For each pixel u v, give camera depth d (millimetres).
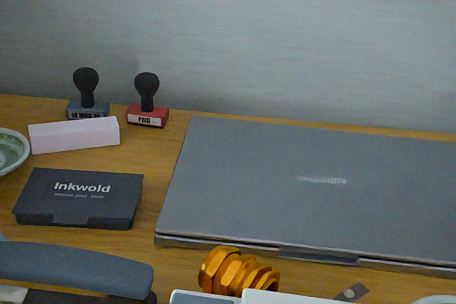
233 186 708
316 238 649
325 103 883
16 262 545
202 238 650
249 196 696
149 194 722
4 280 557
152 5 821
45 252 556
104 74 875
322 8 813
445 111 881
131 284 554
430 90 866
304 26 826
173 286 614
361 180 734
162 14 826
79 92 891
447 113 883
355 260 653
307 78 864
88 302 581
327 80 864
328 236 653
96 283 548
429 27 820
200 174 721
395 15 813
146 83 795
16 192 709
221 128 800
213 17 825
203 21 829
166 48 851
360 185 726
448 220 688
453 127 893
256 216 670
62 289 563
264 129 805
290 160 755
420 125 894
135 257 641
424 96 871
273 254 648
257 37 837
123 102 896
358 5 809
